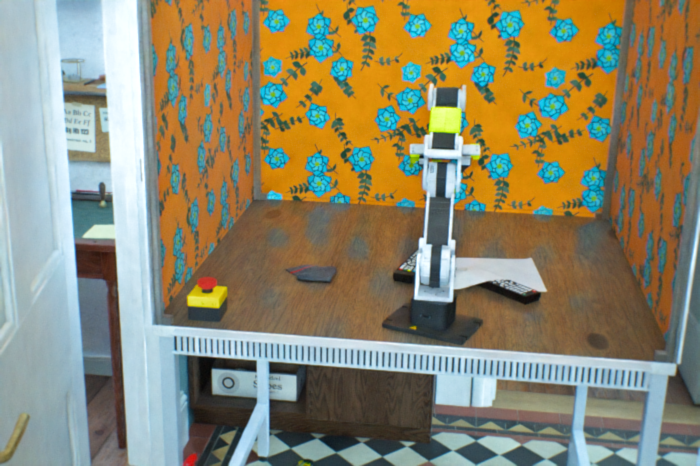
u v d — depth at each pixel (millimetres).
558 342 1871
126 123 2647
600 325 1956
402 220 2632
